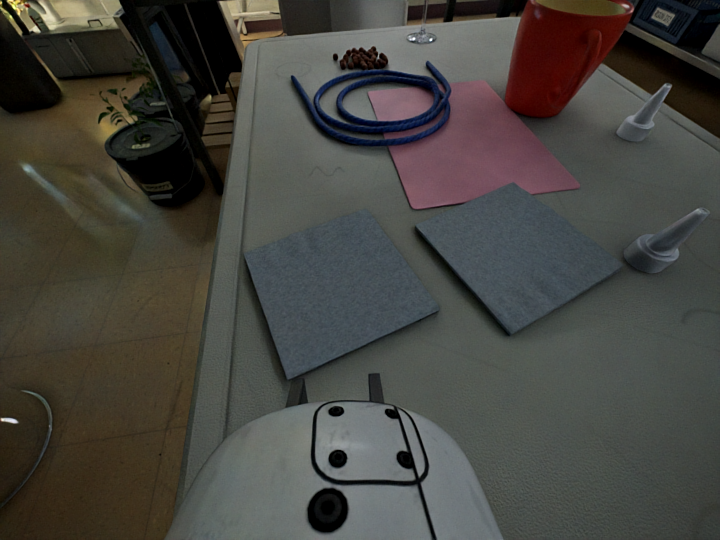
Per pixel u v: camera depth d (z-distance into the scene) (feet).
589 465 0.581
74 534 2.412
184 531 0.183
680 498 0.549
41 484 2.612
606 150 1.166
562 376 0.679
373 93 1.476
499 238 0.893
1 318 3.578
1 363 3.255
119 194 4.848
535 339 0.731
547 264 0.835
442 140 1.225
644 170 1.091
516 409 0.642
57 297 3.730
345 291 0.803
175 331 3.422
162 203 4.601
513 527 0.531
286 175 1.127
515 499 0.554
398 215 0.989
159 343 3.342
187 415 2.904
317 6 4.659
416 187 1.060
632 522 0.531
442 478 0.199
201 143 4.076
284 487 0.181
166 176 4.244
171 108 4.613
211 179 4.519
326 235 0.921
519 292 0.785
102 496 2.551
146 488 2.576
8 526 2.452
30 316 3.584
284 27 5.257
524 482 0.568
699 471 0.571
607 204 0.994
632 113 1.318
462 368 0.695
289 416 0.239
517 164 1.121
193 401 0.671
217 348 0.738
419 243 0.917
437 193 1.039
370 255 0.871
